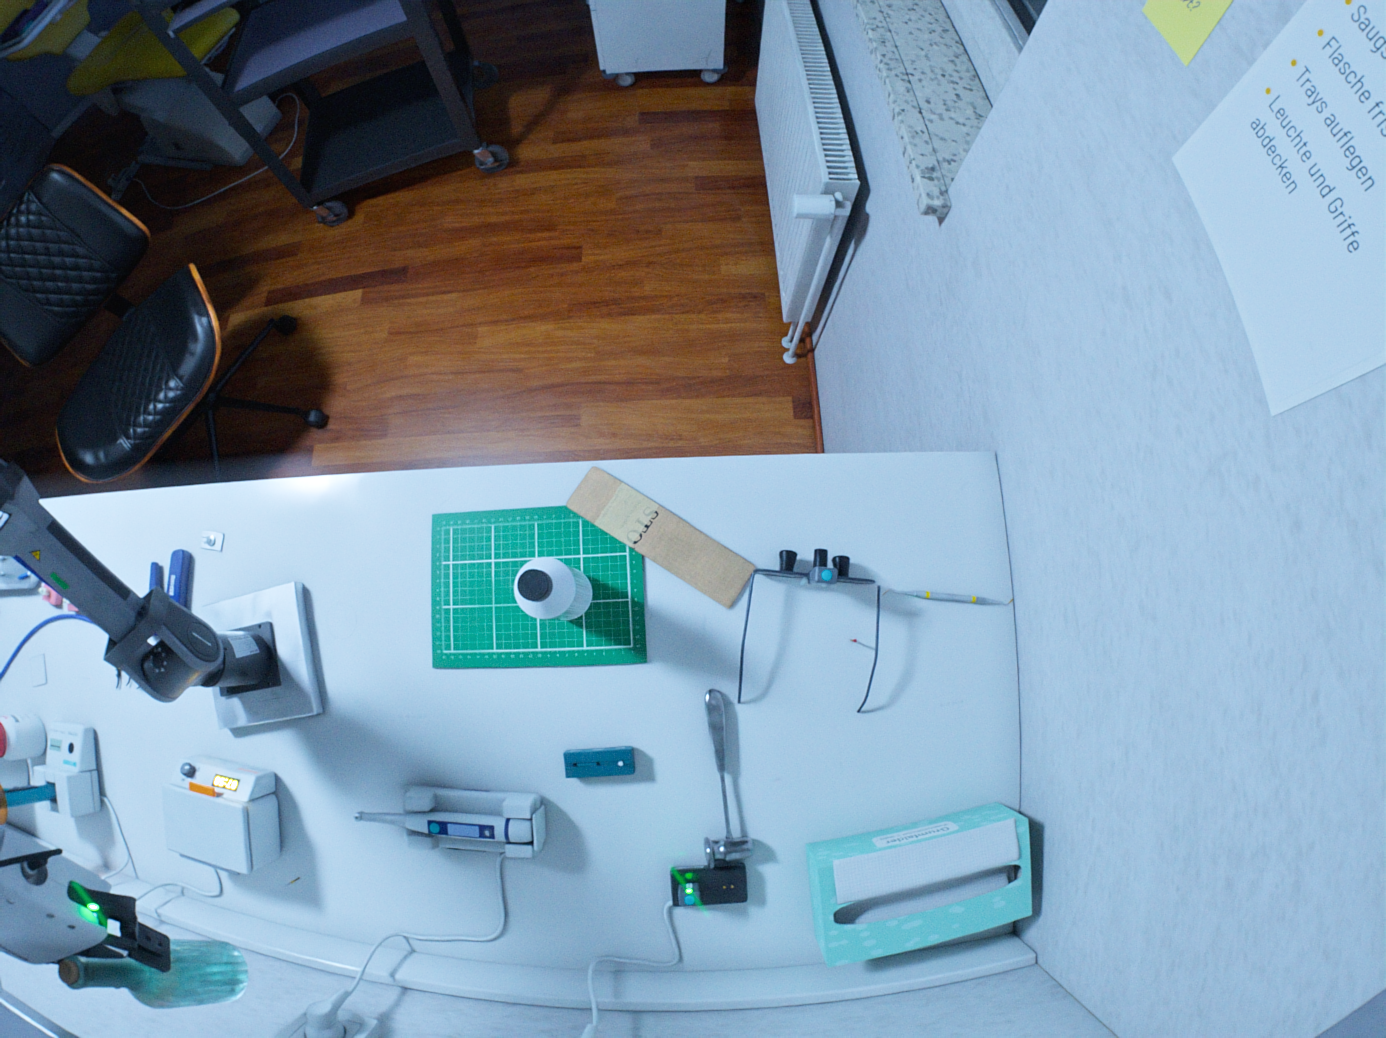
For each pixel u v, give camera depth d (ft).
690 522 2.081
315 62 3.761
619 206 5.753
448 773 1.924
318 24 3.854
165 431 3.813
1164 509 1.210
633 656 1.985
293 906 1.812
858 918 1.648
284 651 1.959
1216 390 1.004
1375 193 0.509
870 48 2.520
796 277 4.239
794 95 3.634
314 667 1.995
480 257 5.678
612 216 5.729
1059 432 1.674
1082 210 1.390
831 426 4.783
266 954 1.593
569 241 5.679
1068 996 1.314
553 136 6.000
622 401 5.312
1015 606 1.987
